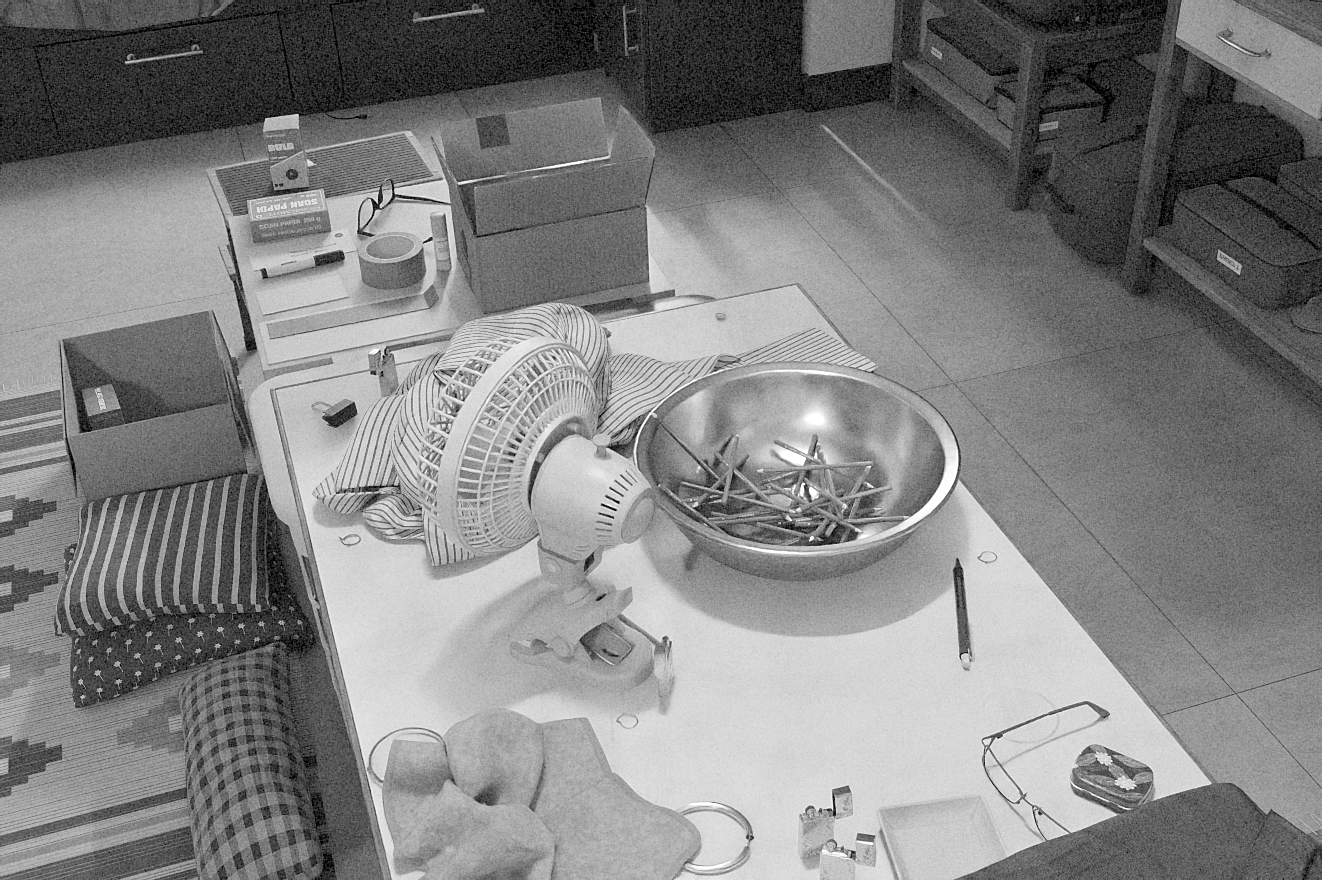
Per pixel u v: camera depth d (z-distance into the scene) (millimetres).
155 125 4033
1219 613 2436
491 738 1204
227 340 3210
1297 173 3110
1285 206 3016
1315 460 2754
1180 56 2943
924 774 1221
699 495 1498
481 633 1371
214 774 2020
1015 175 3514
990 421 2884
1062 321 3166
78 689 2313
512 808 1137
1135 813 1057
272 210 2571
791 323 1785
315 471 1578
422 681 1324
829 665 1324
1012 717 1268
